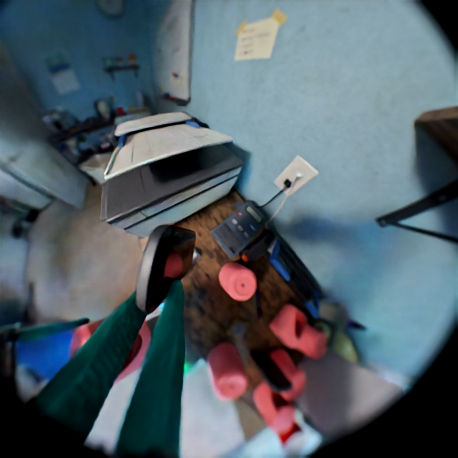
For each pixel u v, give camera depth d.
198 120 0.479
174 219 0.269
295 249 0.266
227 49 0.157
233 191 0.424
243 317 0.154
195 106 0.438
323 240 0.171
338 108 0.076
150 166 0.201
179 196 0.191
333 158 0.118
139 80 0.804
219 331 0.130
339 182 0.119
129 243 0.774
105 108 0.701
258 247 0.235
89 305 0.317
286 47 0.076
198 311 0.162
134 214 0.149
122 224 0.142
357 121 0.060
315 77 0.078
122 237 0.790
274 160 0.245
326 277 0.162
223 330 0.132
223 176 0.240
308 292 0.160
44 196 0.582
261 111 0.207
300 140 0.164
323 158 0.135
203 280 0.216
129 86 0.792
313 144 0.143
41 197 0.540
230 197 0.402
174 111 0.702
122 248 0.727
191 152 0.248
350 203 0.105
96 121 0.683
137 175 0.180
